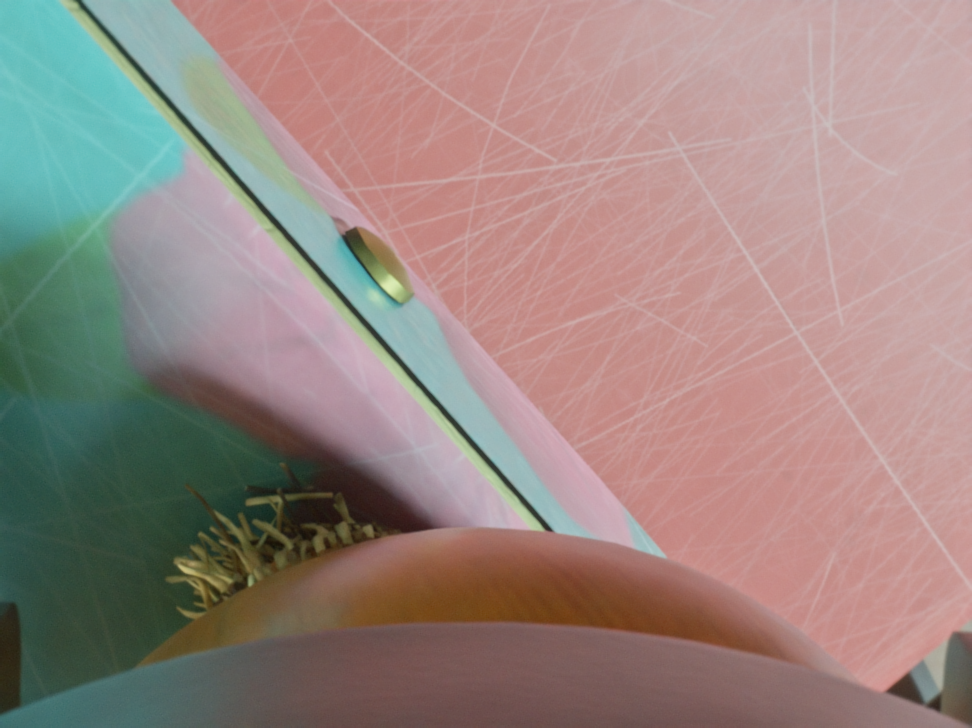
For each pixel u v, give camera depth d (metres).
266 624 0.208
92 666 0.255
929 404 0.555
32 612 0.253
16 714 0.088
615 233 0.540
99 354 0.246
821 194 0.540
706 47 0.531
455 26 0.527
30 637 0.254
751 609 0.216
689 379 0.550
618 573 0.211
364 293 0.256
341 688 0.081
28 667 0.255
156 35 0.255
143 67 0.242
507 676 0.081
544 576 0.208
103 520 0.251
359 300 0.252
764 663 0.087
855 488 0.559
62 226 0.243
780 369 0.551
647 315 0.546
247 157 0.253
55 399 0.247
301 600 0.210
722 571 0.562
